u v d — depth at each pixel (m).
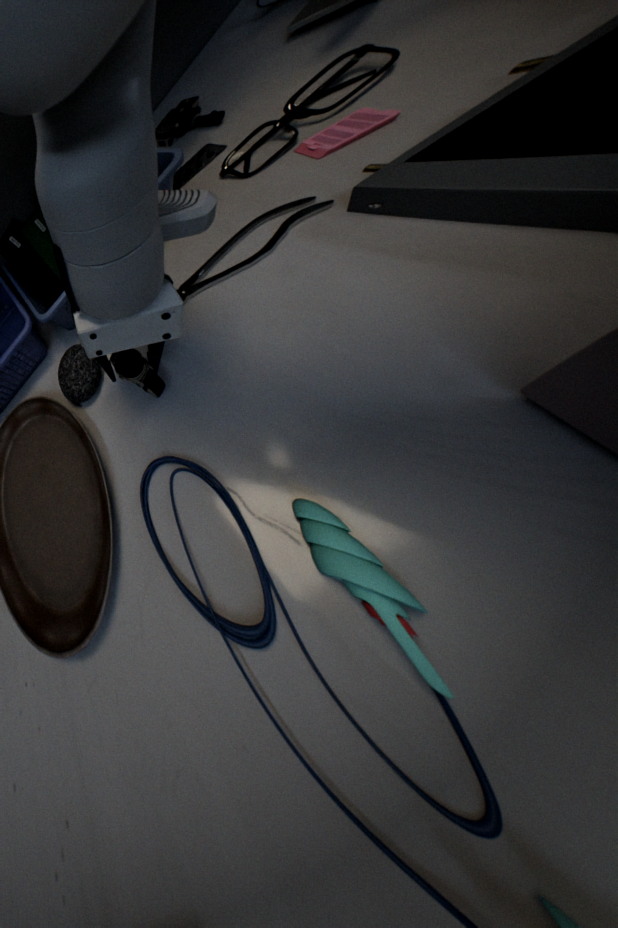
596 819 0.169
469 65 0.294
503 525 0.192
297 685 0.201
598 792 0.170
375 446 0.216
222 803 0.206
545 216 0.227
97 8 0.066
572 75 0.242
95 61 0.077
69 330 0.437
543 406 0.195
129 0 0.067
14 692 0.290
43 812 0.255
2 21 0.068
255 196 0.338
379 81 0.325
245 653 0.213
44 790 0.257
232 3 0.533
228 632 0.214
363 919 0.182
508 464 0.198
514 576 0.187
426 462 0.207
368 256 0.260
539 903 0.169
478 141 0.244
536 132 0.234
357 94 0.331
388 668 0.191
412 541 0.199
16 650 0.300
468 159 0.242
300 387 0.243
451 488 0.201
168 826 0.216
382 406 0.222
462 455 0.203
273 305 0.277
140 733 0.231
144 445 0.291
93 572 0.273
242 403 0.258
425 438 0.210
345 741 0.191
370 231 0.267
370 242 0.264
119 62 0.118
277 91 0.391
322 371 0.241
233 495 0.239
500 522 0.192
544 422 0.200
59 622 0.273
